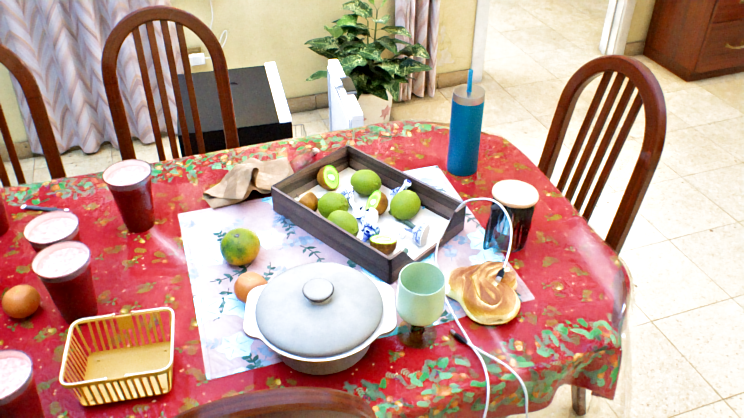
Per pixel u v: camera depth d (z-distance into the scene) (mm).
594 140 1590
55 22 2701
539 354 1178
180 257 1387
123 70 2934
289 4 3084
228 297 1293
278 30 3138
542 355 1176
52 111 2954
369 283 1186
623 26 3770
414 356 1178
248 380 1138
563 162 3035
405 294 1111
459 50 3524
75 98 2904
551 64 3832
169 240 1430
